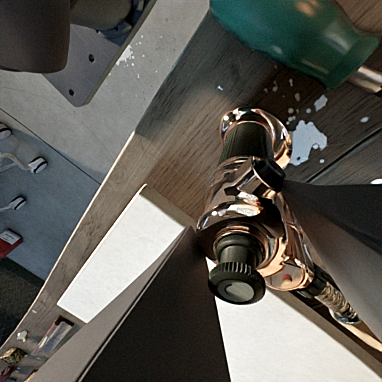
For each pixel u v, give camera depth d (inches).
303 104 6.76
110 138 49.37
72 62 7.45
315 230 2.21
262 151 4.72
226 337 10.52
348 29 4.90
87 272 10.54
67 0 3.42
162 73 39.48
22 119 52.75
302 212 2.41
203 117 7.76
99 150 51.85
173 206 7.74
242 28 5.16
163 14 34.61
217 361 2.61
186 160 8.81
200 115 7.75
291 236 3.66
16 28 2.97
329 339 8.61
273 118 7.04
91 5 4.84
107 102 45.03
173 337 2.18
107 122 47.45
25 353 30.37
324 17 4.80
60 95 46.78
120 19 5.94
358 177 7.50
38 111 50.36
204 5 32.76
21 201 66.73
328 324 8.93
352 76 5.44
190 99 7.55
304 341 9.13
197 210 10.01
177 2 33.40
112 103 44.87
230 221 3.01
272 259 3.18
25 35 3.05
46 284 18.31
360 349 9.17
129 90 42.60
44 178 61.71
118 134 48.32
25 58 3.17
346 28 4.89
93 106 46.27
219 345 2.81
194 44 6.65
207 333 2.71
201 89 7.30
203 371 2.31
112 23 5.90
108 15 5.45
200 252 3.62
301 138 7.27
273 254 3.12
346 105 6.47
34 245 82.85
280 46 5.15
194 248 3.48
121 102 44.29
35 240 80.70
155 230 7.82
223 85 7.07
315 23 4.82
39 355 30.05
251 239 2.99
